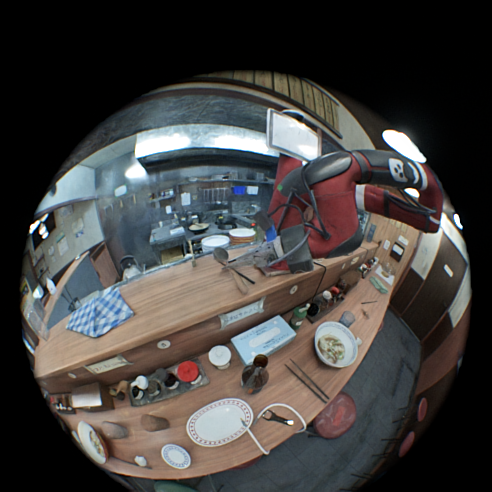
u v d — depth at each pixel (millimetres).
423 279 975
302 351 517
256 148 1169
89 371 223
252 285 446
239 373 454
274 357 502
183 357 456
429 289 885
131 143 530
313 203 188
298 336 571
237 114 257
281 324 557
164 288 424
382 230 1076
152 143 592
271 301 526
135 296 390
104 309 332
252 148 1153
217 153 1469
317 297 596
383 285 858
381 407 675
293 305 664
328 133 288
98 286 1145
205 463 195
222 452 237
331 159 121
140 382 293
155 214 1780
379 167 82
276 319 575
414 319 1284
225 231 2034
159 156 1058
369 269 1045
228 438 269
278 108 172
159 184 1480
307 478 323
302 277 513
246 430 303
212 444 246
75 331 236
